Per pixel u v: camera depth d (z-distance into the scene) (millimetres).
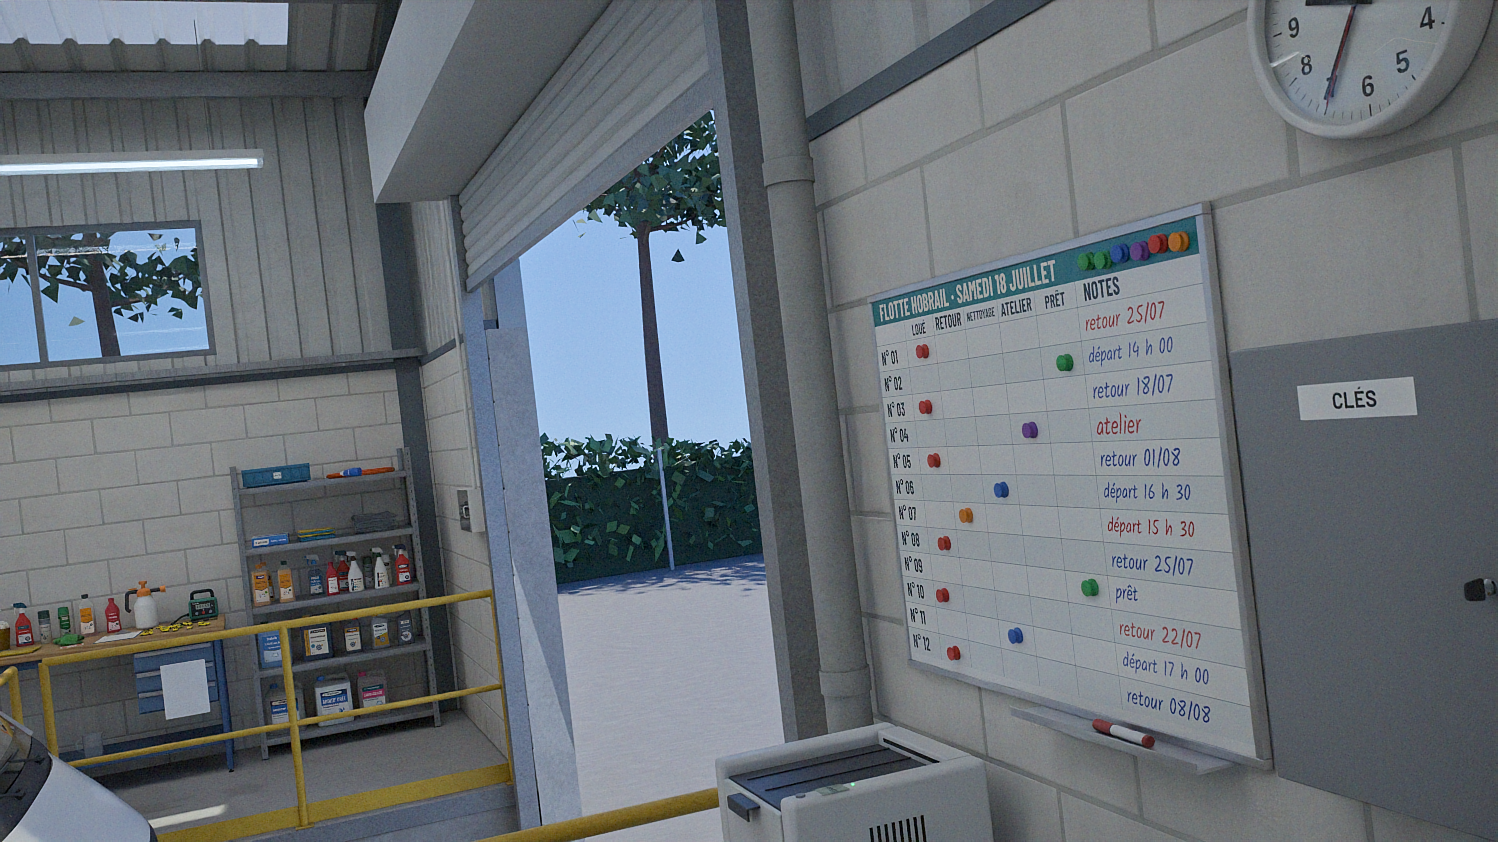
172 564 8550
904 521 2640
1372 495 1444
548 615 6841
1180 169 1806
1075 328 2040
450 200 6733
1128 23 1874
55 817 4189
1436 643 1388
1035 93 2098
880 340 2652
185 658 7984
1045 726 2120
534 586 6820
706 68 3278
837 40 2878
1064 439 2098
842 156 2759
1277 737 1619
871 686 2826
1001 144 2204
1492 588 1314
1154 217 1837
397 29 5318
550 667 6836
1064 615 2152
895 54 2602
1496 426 1295
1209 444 1788
